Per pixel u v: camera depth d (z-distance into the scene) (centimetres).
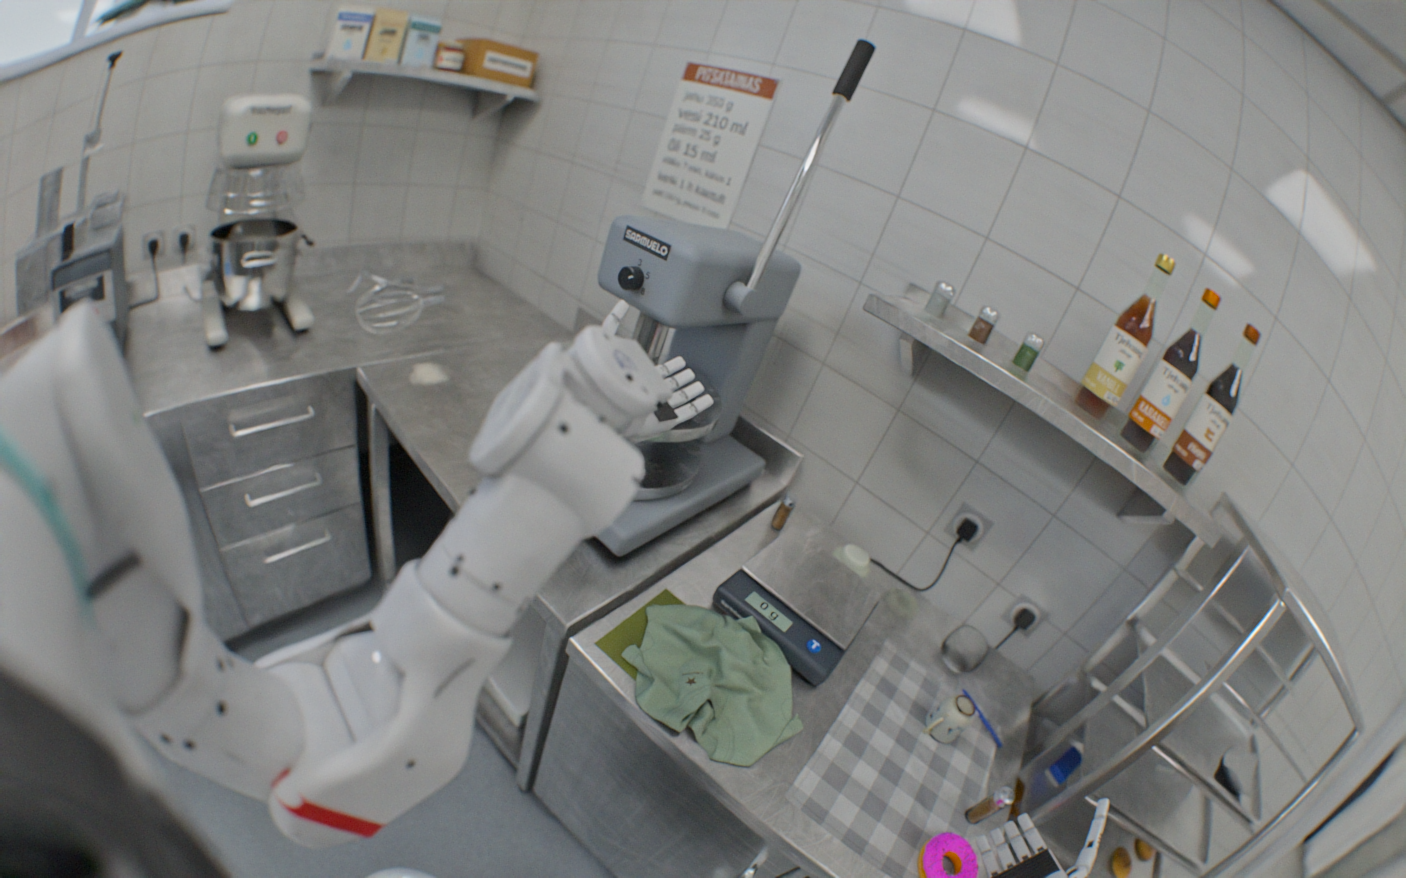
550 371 31.8
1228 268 53.6
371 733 24.6
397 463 208.6
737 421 126.5
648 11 112.0
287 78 94.5
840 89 65.7
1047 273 77.8
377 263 154.6
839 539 114.3
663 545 91.7
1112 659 82.2
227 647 112.4
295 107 73.1
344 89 111.1
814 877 52.7
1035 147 71.9
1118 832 61.9
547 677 84.2
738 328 99.1
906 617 97.9
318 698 26.5
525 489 30.6
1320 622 29.2
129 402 13.6
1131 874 51.8
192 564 15.5
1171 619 72.5
